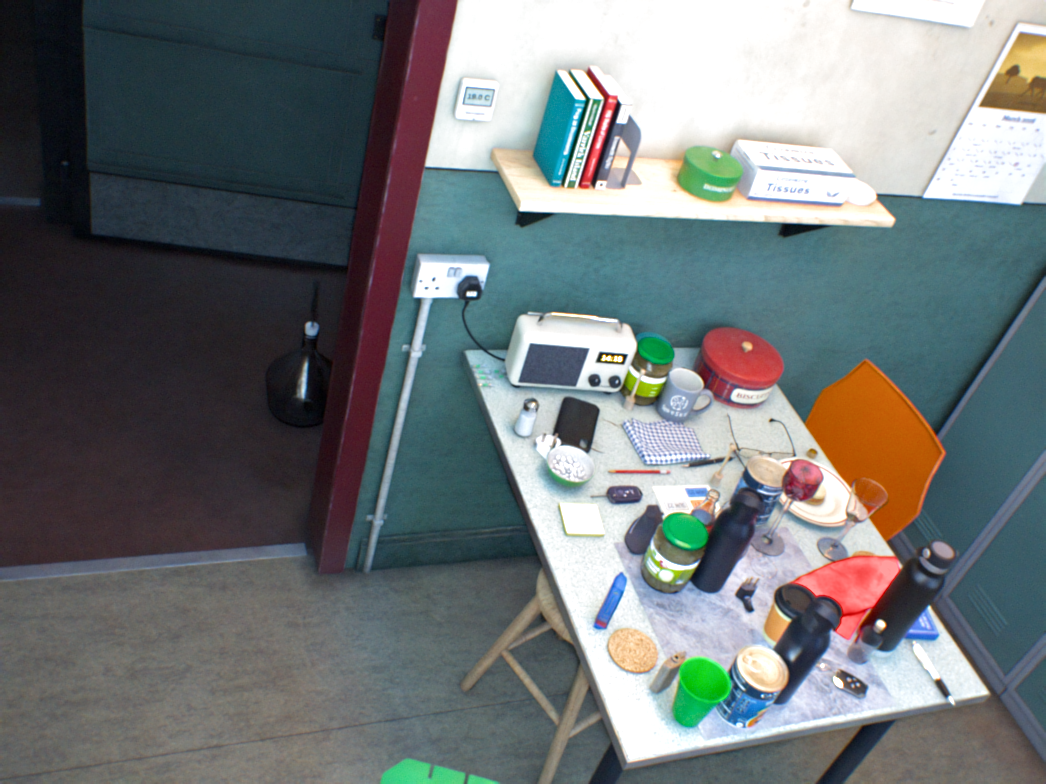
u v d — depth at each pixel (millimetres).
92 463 2764
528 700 2546
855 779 2608
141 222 3441
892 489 2495
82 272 3332
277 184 3409
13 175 3627
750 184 2059
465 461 2569
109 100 3152
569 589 1867
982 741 2798
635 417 2279
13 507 2599
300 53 3129
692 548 1832
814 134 2201
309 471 2932
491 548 2821
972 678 1945
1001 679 2913
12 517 2576
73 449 2784
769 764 2579
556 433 2112
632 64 1950
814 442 2370
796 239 2397
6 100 3971
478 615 2701
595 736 2517
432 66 1814
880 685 1875
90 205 3377
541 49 1871
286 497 2840
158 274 3418
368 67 3186
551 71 1908
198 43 3069
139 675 2345
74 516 2624
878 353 2785
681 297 2411
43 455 2744
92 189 3339
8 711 2211
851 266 2518
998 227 2586
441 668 2554
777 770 2571
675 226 2257
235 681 2392
